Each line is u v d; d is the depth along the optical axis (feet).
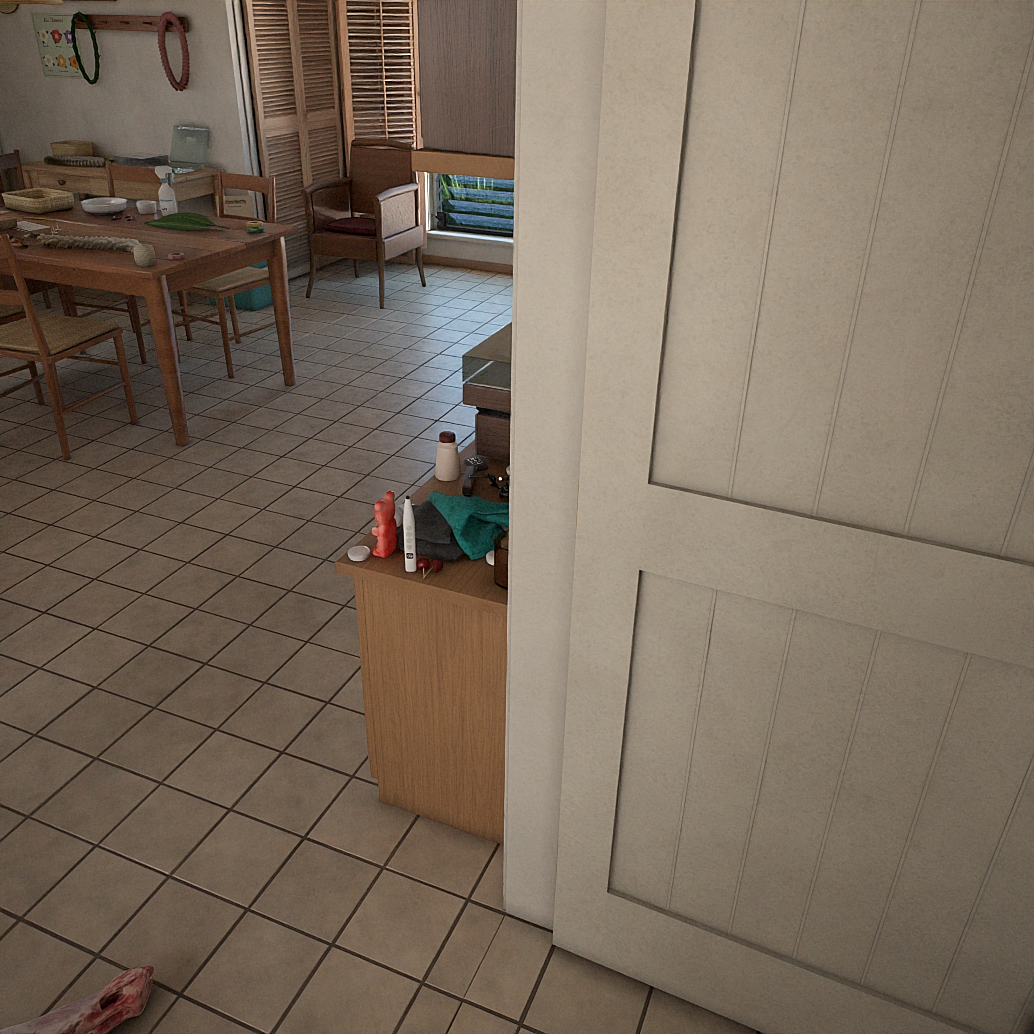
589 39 3.496
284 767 7.283
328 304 18.616
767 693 4.373
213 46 17.336
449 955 5.862
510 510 4.663
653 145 3.451
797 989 5.125
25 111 19.784
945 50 2.968
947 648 3.880
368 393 14.363
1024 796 4.034
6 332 12.051
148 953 5.837
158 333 11.726
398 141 18.676
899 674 4.031
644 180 3.522
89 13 18.073
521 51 3.633
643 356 3.844
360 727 7.702
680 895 5.245
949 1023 4.776
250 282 14.630
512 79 4.165
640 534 4.240
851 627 4.029
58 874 6.354
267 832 6.708
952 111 3.033
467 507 6.060
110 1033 5.380
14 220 13.106
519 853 5.818
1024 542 3.550
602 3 3.422
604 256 3.724
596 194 3.626
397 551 6.066
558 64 3.581
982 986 4.602
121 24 17.760
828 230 3.356
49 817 6.795
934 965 4.675
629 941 5.562
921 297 3.322
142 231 13.073
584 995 5.640
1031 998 4.505
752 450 3.860
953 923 4.506
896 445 3.595
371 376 15.029
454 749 6.384
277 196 19.195
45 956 5.807
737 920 5.137
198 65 17.642
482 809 6.554
